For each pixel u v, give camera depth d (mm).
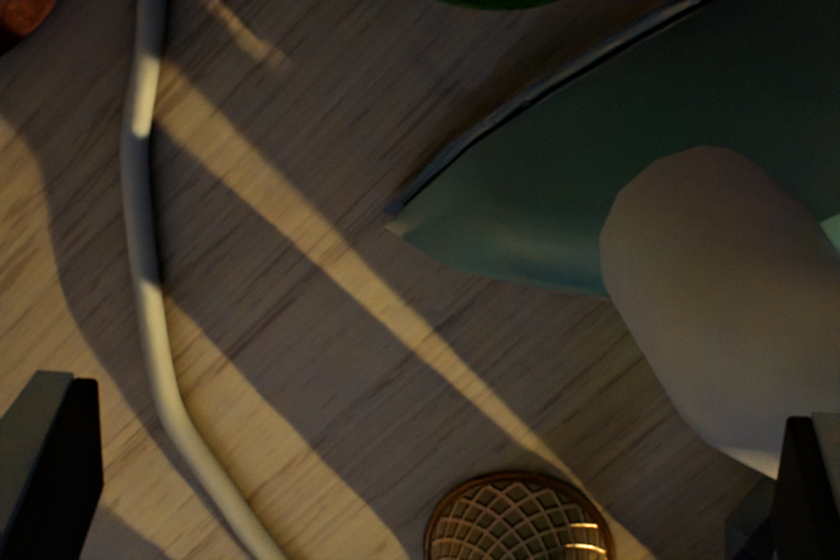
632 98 327
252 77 372
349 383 401
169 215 389
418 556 418
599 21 357
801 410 238
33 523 120
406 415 402
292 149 378
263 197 384
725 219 272
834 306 239
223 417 409
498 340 391
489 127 362
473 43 363
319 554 422
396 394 400
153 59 368
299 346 398
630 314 285
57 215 393
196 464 408
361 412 404
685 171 293
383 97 370
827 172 289
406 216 360
